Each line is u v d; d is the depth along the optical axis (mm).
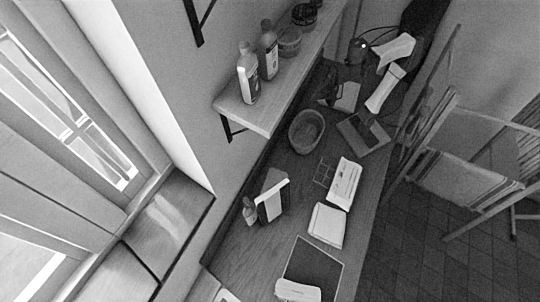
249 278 865
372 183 1017
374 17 1630
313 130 1207
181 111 540
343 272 842
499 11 1251
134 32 385
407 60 862
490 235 1704
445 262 1642
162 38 436
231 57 650
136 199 815
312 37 750
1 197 469
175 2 437
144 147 751
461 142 1850
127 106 653
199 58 539
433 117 1166
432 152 1267
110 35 428
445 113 1092
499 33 1307
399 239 1754
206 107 619
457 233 1569
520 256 1611
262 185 1071
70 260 685
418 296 1550
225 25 585
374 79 1373
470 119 1697
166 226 772
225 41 605
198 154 652
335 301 797
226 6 567
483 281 1556
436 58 1570
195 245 801
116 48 453
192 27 487
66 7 468
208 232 860
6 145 452
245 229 967
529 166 1161
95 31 460
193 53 518
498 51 1360
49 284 651
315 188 1034
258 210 832
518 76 1380
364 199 982
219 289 870
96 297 676
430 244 1713
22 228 551
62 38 478
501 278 1555
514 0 1193
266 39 569
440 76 1628
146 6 390
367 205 967
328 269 851
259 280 858
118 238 771
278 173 1093
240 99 626
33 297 623
